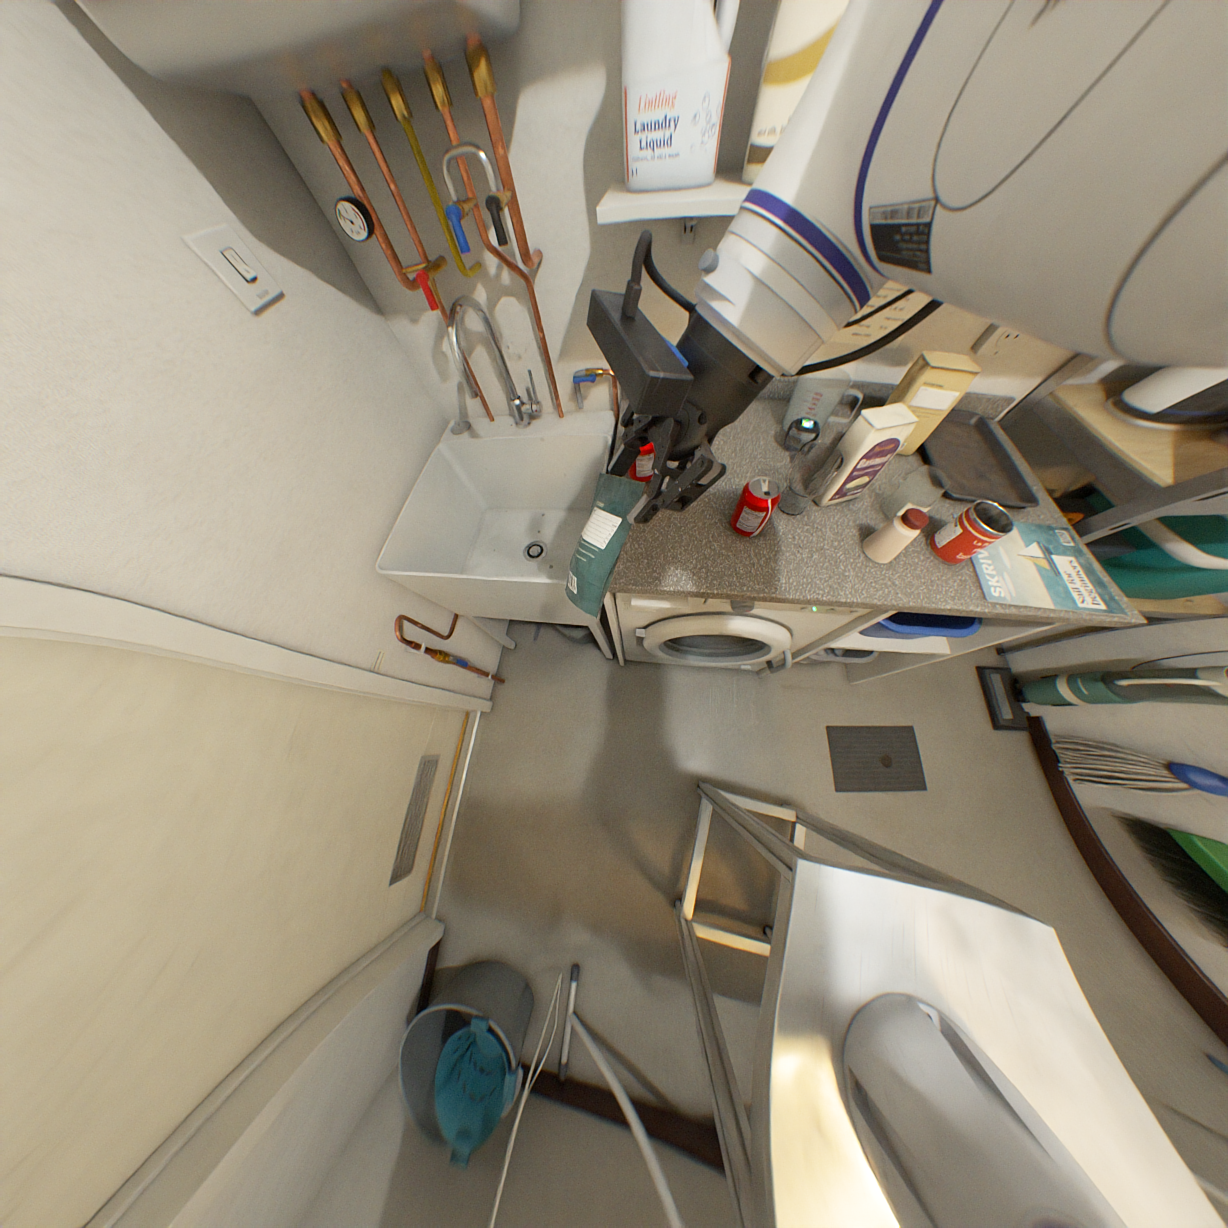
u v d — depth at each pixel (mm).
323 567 614
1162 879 737
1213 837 722
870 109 89
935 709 1155
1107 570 715
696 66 268
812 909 377
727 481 654
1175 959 765
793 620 746
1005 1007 308
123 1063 405
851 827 1031
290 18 236
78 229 288
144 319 319
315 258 491
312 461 566
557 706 1359
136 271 313
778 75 268
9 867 317
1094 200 55
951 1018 308
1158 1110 711
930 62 75
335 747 747
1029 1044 298
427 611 960
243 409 433
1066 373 537
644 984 905
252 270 396
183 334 348
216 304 374
